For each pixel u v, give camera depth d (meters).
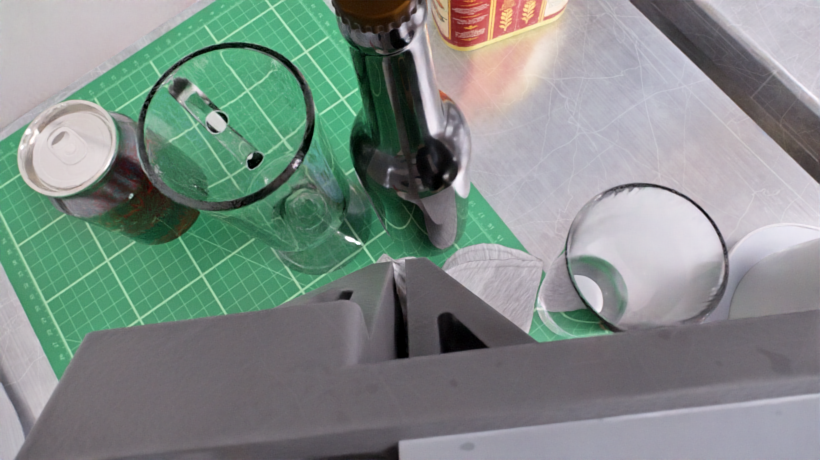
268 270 0.357
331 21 0.403
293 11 0.408
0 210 0.386
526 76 0.380
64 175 0.279
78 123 0.287
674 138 0.359
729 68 0.399
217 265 0.361
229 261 0.361
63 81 0.445
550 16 0.379
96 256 0.371
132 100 0.400
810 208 0.340
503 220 0.355
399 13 0.136
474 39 0.375
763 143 0.353
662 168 0.355
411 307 0.092
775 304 0.257
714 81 0.545
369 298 0.080
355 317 0.057
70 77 0.446
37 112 0.408
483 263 0.328
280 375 0.051
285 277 0.355
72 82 0.451
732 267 0.316
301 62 0.396
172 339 0.057
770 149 0.352
